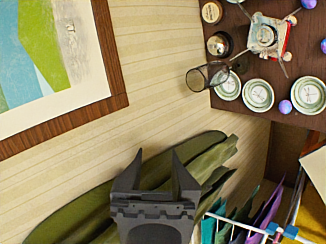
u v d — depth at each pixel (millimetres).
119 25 372
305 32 321
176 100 533
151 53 443
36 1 246
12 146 269
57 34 288
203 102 617
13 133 274
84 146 384
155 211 163
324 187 384
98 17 318
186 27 498
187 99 562
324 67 318
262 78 458
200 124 632
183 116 566
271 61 419
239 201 1123
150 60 446
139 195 169
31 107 288
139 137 475
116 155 442
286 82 409
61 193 366
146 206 160
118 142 438
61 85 316
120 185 177
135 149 475
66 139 355
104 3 317
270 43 342
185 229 167
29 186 317
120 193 168
